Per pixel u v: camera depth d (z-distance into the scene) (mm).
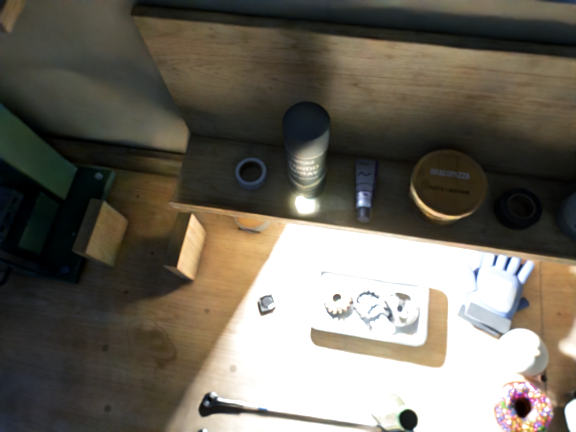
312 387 816
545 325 837
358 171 729
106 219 861
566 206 658
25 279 920
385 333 845
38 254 909
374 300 869
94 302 895
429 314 855
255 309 874
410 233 680
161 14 514
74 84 729
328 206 716
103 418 812
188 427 800
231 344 851
